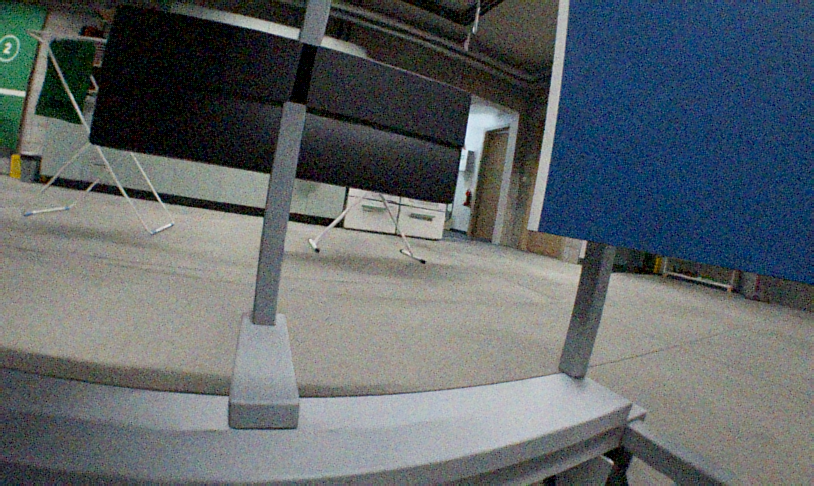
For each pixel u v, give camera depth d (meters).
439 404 0.284
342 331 0.902
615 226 0.311
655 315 1.642
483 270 2.419
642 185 0.289
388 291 1.418
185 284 0.982
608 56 0.340
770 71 0.183
